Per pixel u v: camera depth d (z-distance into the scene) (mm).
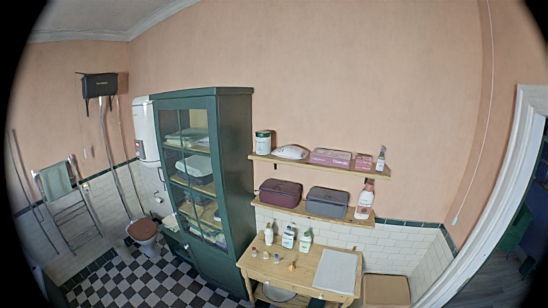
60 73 740
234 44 1057
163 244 1957
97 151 1356
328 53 901
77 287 766
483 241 466
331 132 1033
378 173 845
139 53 1414
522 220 953
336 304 1232
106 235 1408
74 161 1065
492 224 437
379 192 1034
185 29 1141
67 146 971
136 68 1490
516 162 347
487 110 575
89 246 1133
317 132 1061
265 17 937
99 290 924
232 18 1001
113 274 1218
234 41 1050
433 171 872
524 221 919
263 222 1416
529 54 206
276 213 1336
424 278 881
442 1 543
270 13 919
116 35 1224
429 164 872
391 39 755
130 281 1244
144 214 2032
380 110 900
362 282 1151
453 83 689
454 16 547
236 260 1165
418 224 978
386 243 1104
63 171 885
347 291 858
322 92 982
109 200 1514
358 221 969
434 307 642
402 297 902
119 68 1441
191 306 1230
